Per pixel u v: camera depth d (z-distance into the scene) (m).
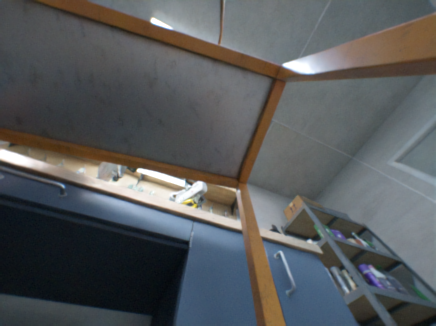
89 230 0.470
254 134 0.481
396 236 1.636
